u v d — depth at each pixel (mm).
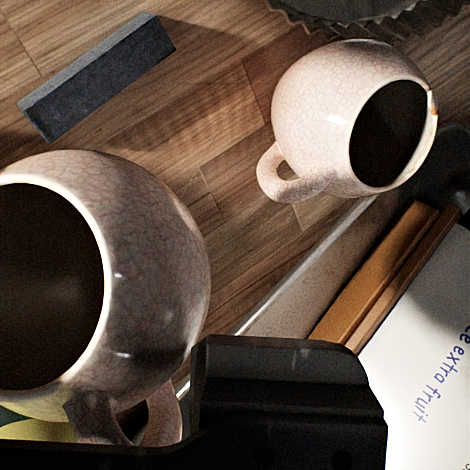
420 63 385
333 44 291
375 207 418
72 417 150
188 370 401
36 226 211
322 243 381
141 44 269
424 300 412
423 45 380
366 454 83
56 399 149
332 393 91
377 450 83
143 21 269
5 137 276
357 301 422
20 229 206
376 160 342
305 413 85
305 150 287
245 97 331
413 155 316
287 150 301
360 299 421
